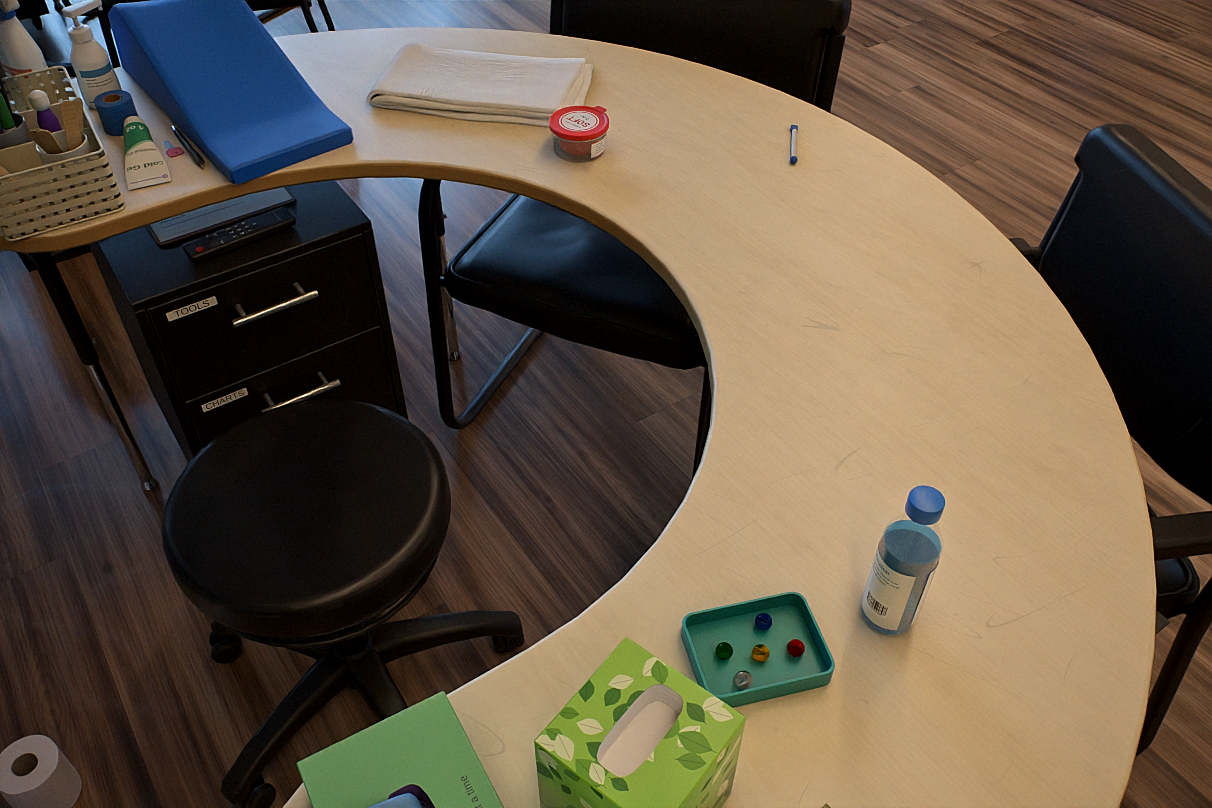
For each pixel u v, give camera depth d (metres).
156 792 1.607
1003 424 1.149
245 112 1.573
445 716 0.825
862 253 1.376
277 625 1.259
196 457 1.419
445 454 2.117
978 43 3.446
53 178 1.372
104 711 1.706
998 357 1.228
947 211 1.446
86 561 1.924
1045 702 0.905
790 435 1.137
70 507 2.017
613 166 1.531
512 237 1.864
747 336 1.256
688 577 1.001
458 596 1.868
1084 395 1.182
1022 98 3.178
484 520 1.993
